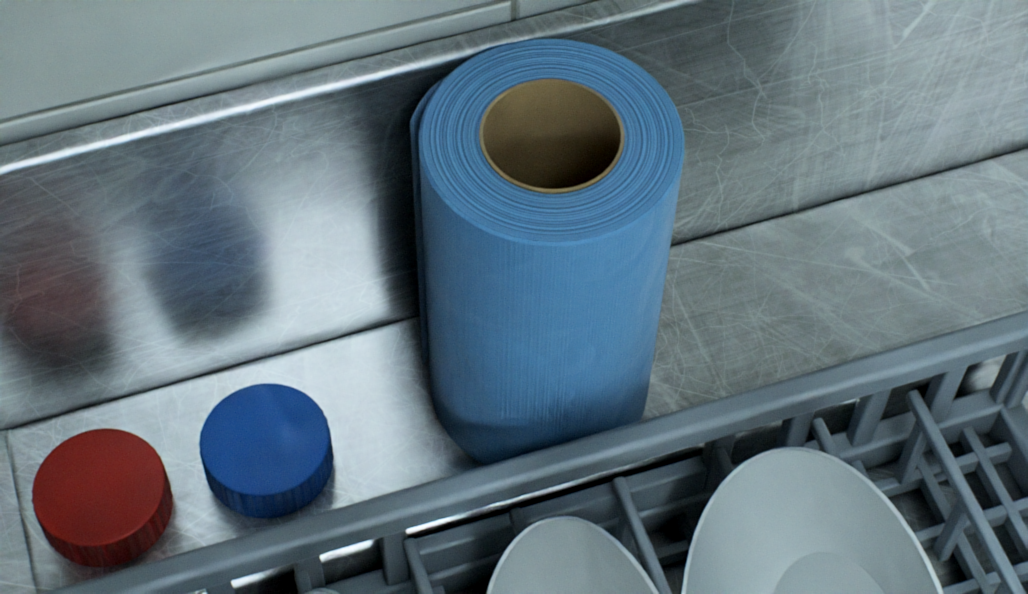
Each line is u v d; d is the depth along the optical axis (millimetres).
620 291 739
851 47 853
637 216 704
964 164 979
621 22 779
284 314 875
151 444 867
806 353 904
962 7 857
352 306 889
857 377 815
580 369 778
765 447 897
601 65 748
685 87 834
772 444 897
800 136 901
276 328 882
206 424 846
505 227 699
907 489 887
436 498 775
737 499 771
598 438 794
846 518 711
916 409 832
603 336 762
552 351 761
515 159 778
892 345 908
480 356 780
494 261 714
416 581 777
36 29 687
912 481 881
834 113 895
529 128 764
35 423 873
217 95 746
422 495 776
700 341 907
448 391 833
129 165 746
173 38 716
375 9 742
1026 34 895
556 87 744
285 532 764
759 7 804
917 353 822
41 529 840
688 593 806
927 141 946
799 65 851
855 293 925
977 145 967
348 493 854
